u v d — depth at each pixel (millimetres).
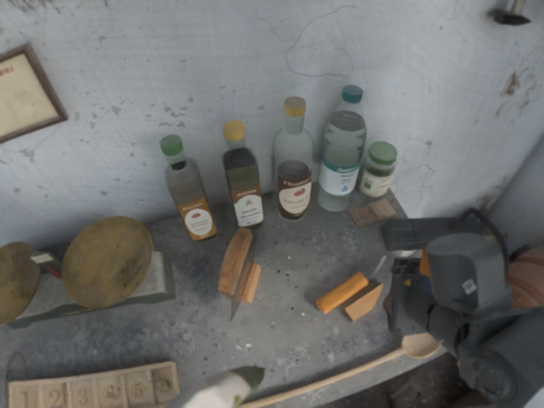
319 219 666
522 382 155
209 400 123
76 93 407
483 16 474
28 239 608
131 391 442
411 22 463
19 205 526
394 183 849
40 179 499
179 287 580
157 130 506
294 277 585
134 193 603
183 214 547
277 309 546
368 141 678
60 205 564
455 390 1068
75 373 467
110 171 541
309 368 477
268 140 598
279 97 526
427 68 552
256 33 423
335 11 424
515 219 1142
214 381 149
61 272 459
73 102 415
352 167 563
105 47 371
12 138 395
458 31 493
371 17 443
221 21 395
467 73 586
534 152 974
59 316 506
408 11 446
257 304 554
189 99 479
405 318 342
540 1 457
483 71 592
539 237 1021
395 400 1078
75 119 438
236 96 501
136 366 483
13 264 489
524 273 652
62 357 485
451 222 315
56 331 517
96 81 404
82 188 550
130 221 528
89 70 388
